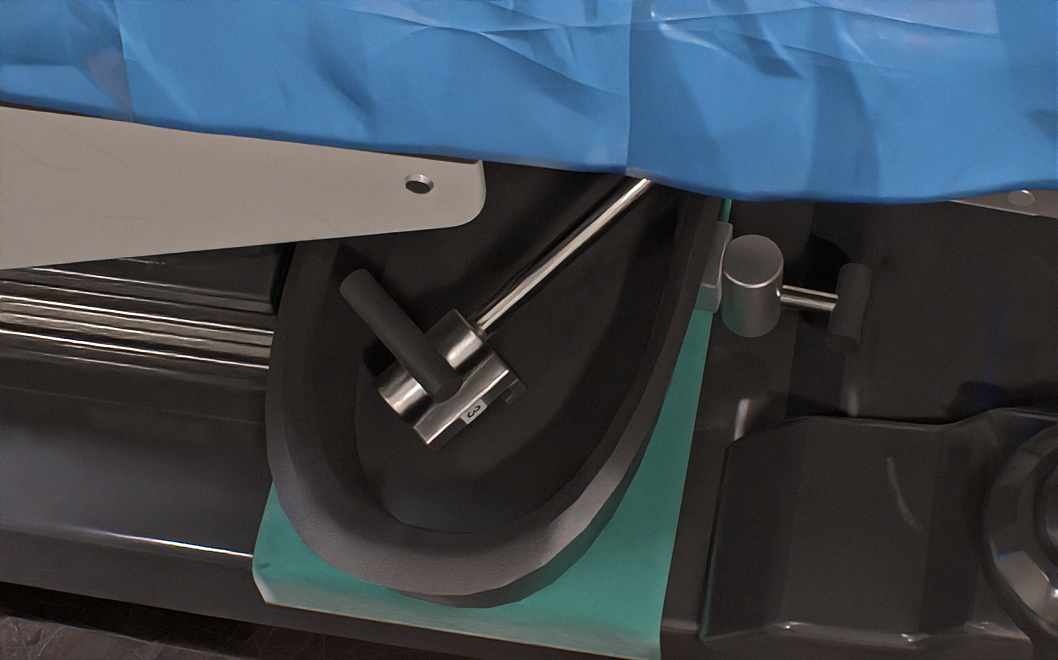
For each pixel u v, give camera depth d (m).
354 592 1.131
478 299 1.177
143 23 0.693
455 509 1.116
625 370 1.149
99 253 0.903
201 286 1.165
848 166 0.687
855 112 0.668
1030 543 0.995
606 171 0.712
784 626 1.052
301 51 0.692
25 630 1.316
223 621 1.310
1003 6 0.632
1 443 1.180
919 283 1.149
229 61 0.700
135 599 1.214
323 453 1.067
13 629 1.317
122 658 1.303
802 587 1.059
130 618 1.315
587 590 1.111
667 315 1.077
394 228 0.839
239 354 1.179
